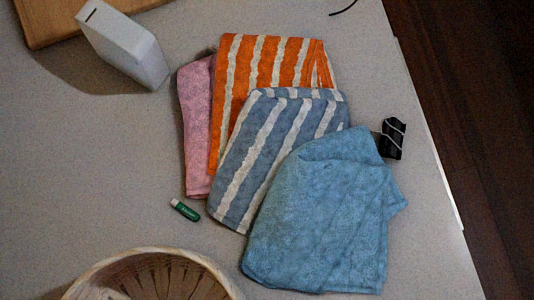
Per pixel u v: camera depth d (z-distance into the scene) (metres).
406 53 1.914
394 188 0.874
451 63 1.906
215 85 0.872
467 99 1.879
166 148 0.907
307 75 0.888
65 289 0.861
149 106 0.922
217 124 0.860
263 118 0.817
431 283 0.860
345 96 0.894
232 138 0.837
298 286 0.840
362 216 0.851
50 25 0.934
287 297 0.857
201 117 0.876
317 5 0.959
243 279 0.863
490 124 1.860
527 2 1.952
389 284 0.860
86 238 0.877
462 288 0.859
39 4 0.942
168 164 0.902
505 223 1.791
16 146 0.909
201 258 0.717
